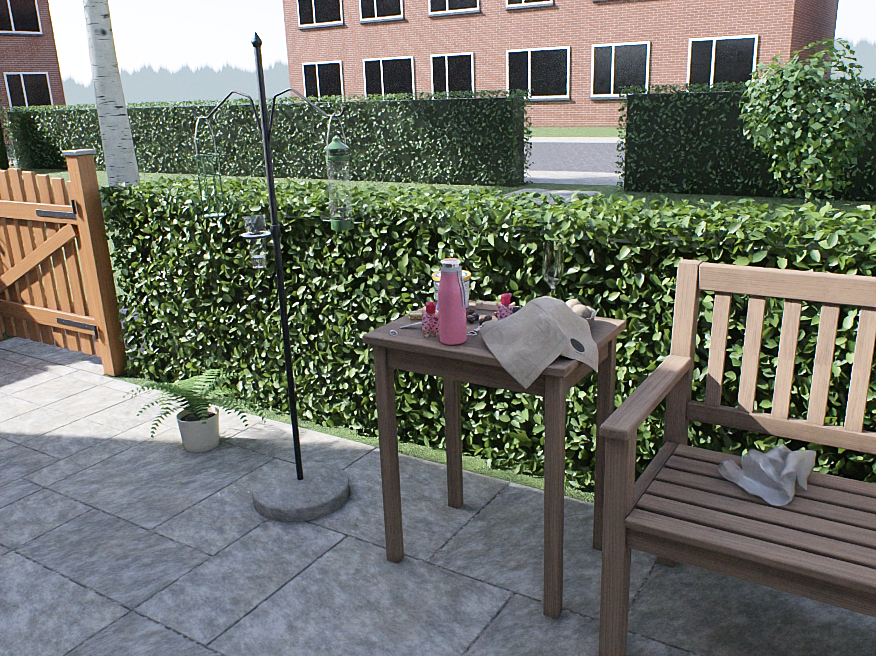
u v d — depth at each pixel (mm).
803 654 1914
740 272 1982
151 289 3736
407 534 2496
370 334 2140
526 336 1911
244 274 3469
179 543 2500
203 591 2249
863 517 1724
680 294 2074
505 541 2438
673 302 2371
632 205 2549
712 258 2350
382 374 2164
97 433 3337
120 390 3818
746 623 2031
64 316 4128
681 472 1952
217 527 2579
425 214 2749
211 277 3593
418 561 2352
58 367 4178
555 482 1954
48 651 2029
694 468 1969
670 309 2410
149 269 3657
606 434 1702
